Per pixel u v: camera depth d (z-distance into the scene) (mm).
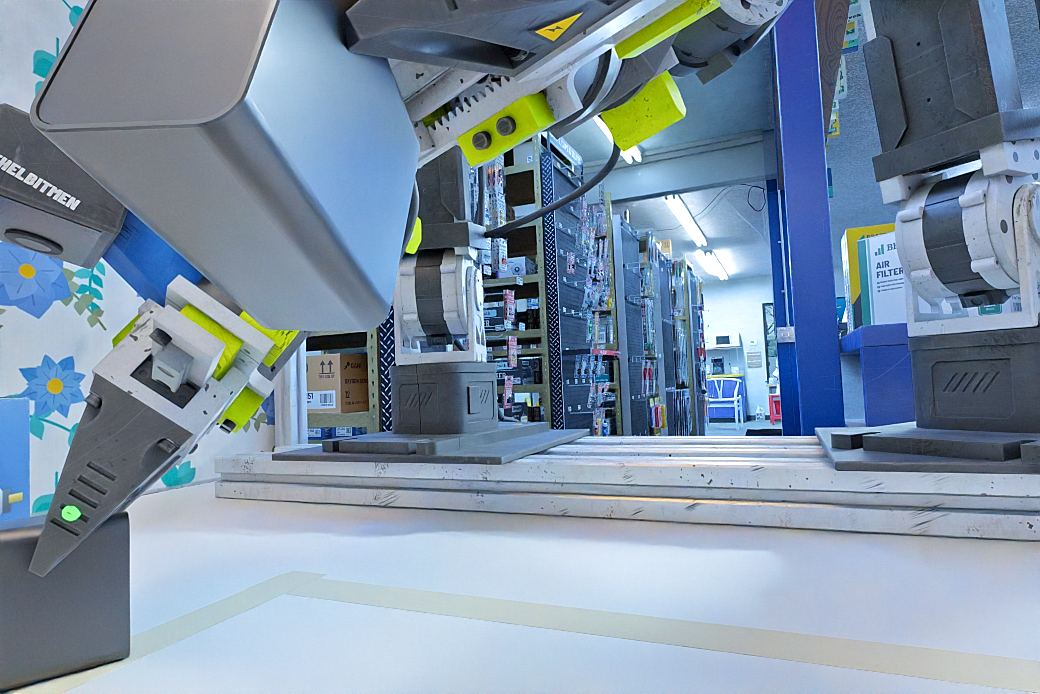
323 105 99
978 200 379
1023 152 378
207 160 82
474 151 196
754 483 391
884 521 362
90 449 207
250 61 80
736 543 357
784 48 1423
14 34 542
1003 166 370
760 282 11552
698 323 7355
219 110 77
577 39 148
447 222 553
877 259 1193
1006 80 379
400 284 550
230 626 262
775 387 11233
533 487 460
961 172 5796
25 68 548
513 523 430
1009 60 383
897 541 347
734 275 11391
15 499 318
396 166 134
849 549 336
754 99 4054
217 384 221
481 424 574
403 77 182
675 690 193
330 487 530
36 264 546
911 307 435
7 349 522
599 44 166
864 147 5027
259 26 84
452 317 549
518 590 292
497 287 3713
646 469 420
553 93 191
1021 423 374
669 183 4868
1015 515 337
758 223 7461
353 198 112
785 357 4755
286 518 480
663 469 415
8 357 522
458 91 186
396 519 459
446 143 199
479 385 577
